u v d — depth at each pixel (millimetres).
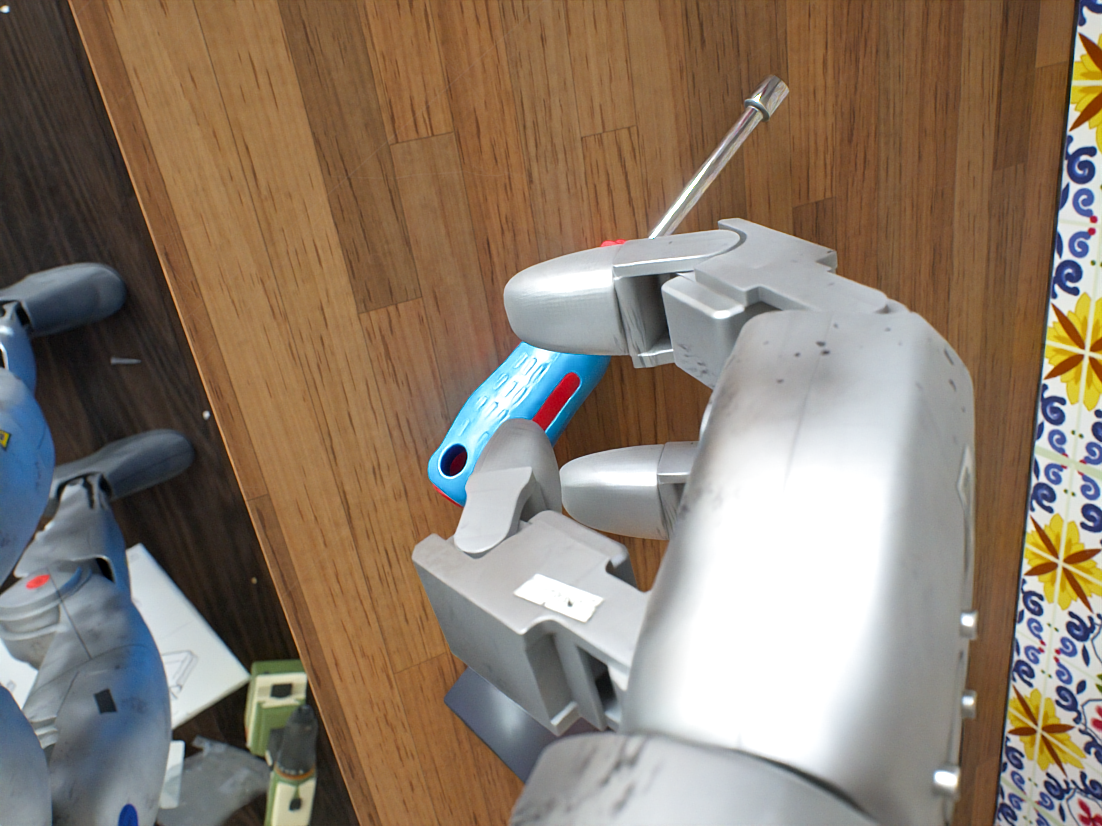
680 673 103
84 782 553
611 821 85
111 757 579
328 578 299
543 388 275
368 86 251
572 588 140
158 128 232
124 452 1107
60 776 556
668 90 292
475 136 270
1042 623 477
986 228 380
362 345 277
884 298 140
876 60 325
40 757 500
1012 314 406
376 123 256
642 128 293
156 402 1129
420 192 268
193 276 248
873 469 107
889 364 121
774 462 113
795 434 115
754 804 83
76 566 814
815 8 306
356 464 290
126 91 226
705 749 89
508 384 277
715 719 98
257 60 237
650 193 303
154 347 1105
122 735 600
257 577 1272
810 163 328
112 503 1148
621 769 90
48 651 717
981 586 471
